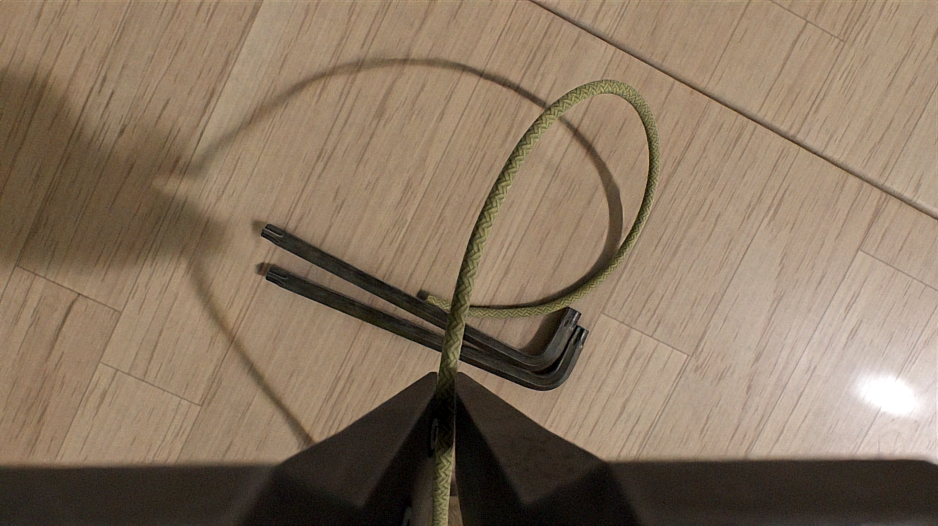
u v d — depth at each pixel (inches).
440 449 3.77
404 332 6.69
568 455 2.32
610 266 6.84
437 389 3.70
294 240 6.54
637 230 6.69
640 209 6.62
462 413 3.22
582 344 6.86
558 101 4.47
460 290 3.73
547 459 2.27
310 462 2.20
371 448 2.38
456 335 3.67
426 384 3.61
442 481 3.87
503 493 2.18
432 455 3.43
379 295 6.66
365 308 6.66
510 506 2.06
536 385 6.82
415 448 2.80
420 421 2.92
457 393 3.41
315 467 2.15
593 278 6.90
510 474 2.11
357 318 6.69
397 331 6.70
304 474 2.08
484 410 3.00
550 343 6.85
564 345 6.85
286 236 6.53
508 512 2.09
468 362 6.80
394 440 2.48
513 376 6.80
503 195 4.01
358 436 2.53
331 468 2.14
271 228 6.54
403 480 2.52
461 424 3.26
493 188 4.03
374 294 6.67
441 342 6.73
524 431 2.64
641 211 6.60
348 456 2.27
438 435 3.76
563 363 6.86
